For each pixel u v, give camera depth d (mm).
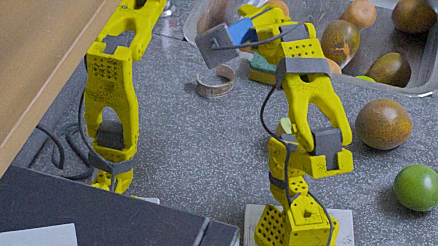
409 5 1853
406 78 1714
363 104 1443
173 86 1460
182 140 1371
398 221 1266
